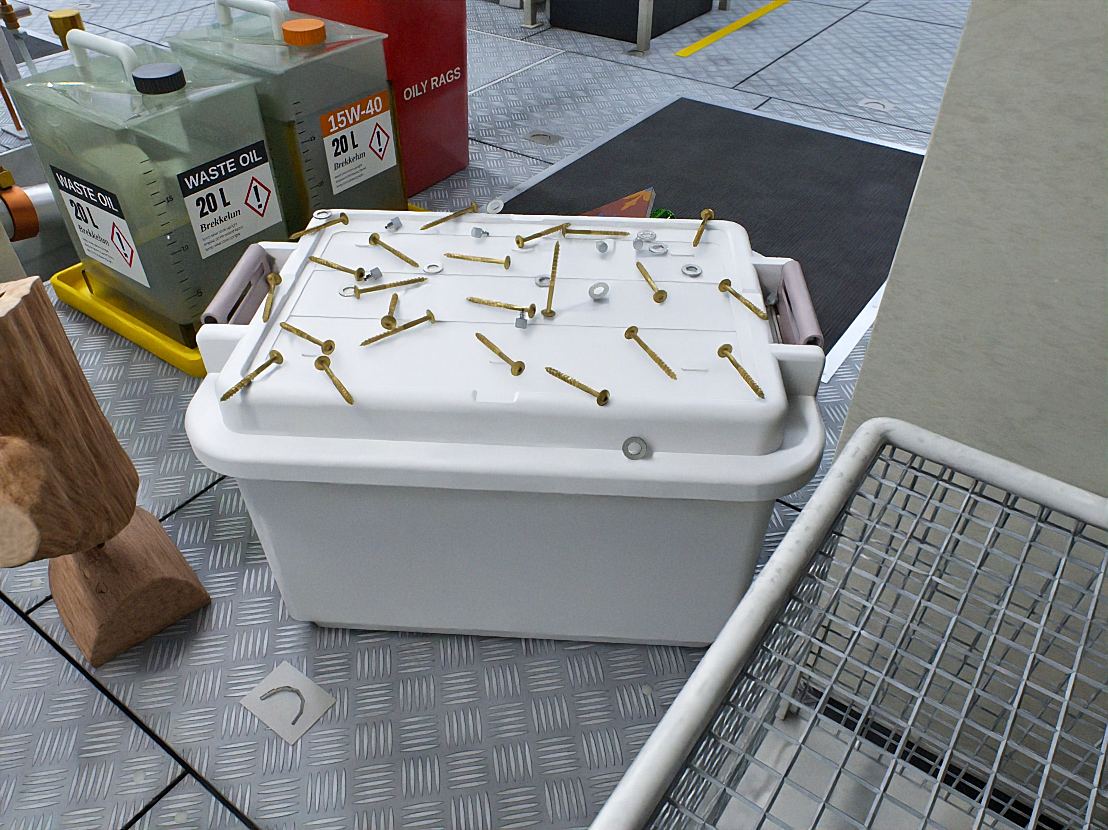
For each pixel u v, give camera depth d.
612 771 0.793
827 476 0.327
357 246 0.874
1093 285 0.447
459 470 0.679
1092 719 0.601
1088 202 0.428
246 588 0.957
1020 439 0.519
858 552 0.310
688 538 0.760
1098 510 0.313
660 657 0.887
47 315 0.723
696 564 0.785
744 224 1.618
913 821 0.464
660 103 2.102
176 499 1.063
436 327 0.761
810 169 1.808
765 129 1.976
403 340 0.746
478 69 2.302
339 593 0.853
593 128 1.985
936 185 0.468
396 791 0.779
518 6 2.740
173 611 0.907
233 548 1.002
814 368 0.723
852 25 2.612
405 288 0.812
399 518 0.767
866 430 0.345
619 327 0.760
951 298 0.497
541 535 0.770
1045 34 0.401
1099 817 0.647
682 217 1.640
